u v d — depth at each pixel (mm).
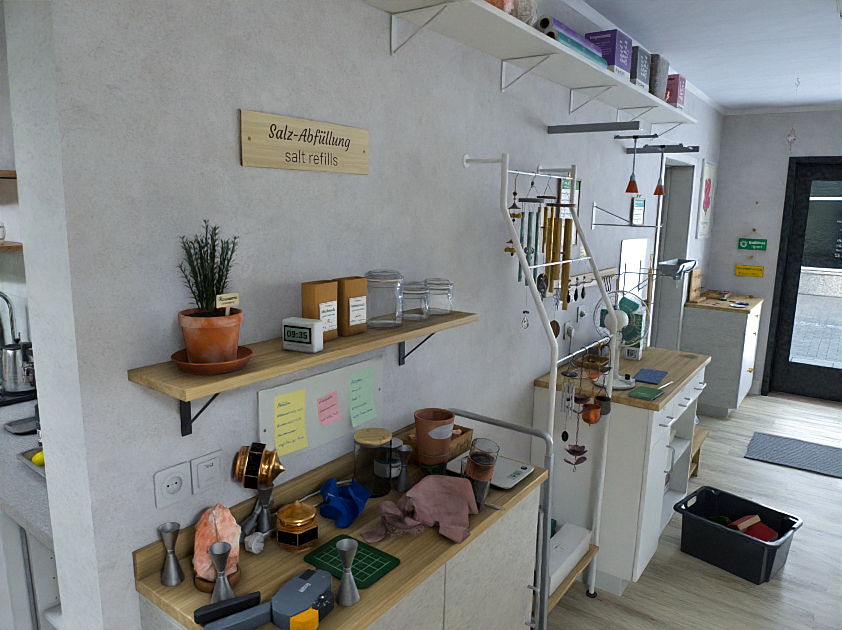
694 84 4254
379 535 1395
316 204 1509
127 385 1164
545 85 2445
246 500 1434
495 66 2115
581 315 3040
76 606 1250
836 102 4737
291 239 1458
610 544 2590
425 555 1328
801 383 5435
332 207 1556
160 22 1126
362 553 1325
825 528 3166
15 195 2716
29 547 1625
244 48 1283
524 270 1948
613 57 2495
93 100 1047
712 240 5555
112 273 1114
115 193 1100
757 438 4405
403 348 1870
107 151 1078
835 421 4807
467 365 2211
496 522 1582
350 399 1691
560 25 2073
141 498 1217
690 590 2641
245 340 1383
